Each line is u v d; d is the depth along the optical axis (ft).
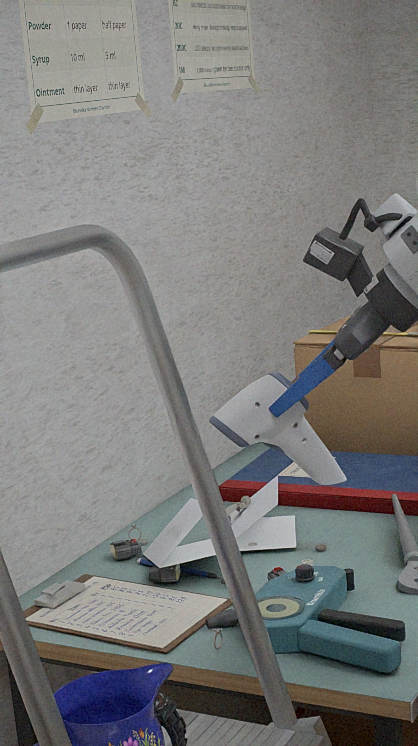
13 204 5.232
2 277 5.183
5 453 5.242
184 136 6.524
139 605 5.107
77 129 5.637
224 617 4.845
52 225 5.490
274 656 4.054
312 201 8.064
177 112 6.449
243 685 4.468
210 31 6.736
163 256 6.371
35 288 5.393
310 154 8.011
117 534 6.004
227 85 6.936
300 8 7.796
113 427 5.999
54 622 5.009
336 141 8.397
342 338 3.946
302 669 4.460
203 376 6.804
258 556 5.571
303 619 4.601
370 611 4.896
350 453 6.717
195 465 3.971
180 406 3.954
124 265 3.891
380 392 6.639
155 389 6.345
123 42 5.954
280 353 7.698
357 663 4.405
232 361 7.113
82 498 5.778
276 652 4.594
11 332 5.251
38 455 5.455
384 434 6.687
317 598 4.771
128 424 6.121
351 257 3.982
